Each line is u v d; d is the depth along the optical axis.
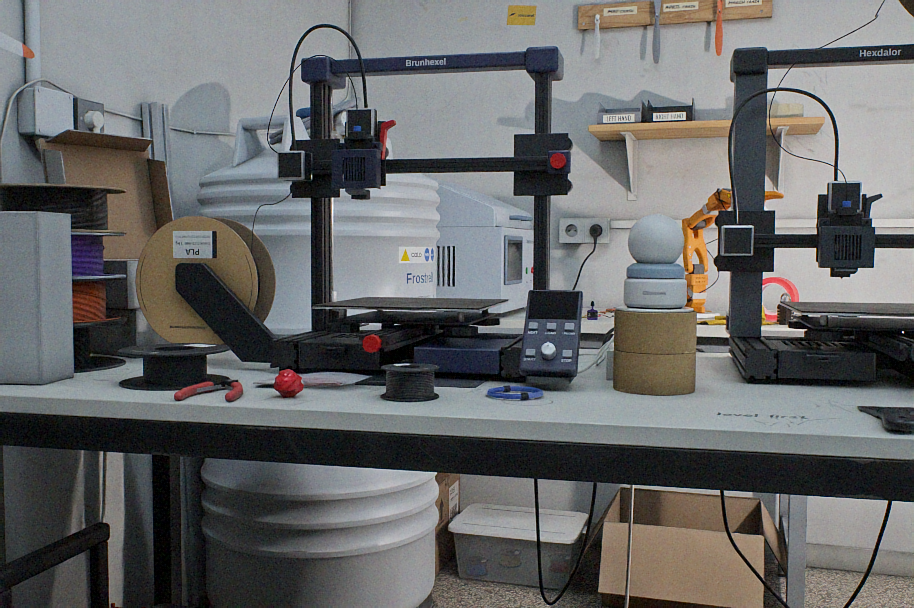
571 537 2.436
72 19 1.745
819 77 2.578
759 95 1.313
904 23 2.506
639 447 0.912
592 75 2.768
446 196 2.359
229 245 1.326
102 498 1.757
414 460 0.967
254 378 1.226
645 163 2.735
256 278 1.319
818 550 2.645
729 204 2.236
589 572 2.603
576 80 2.783
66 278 1.207
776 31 2.605
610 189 2.771
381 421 0.973
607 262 2.786
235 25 2.309
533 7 2.809
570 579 1.657
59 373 1.193
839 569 2.631
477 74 2.875
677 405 1.026
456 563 2.673
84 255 1.304
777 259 2.639
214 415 1.018
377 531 1.901
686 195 2.705
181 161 2.098
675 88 2.697
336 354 1.250
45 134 1.621
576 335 1.138
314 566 1.860
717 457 0.894
